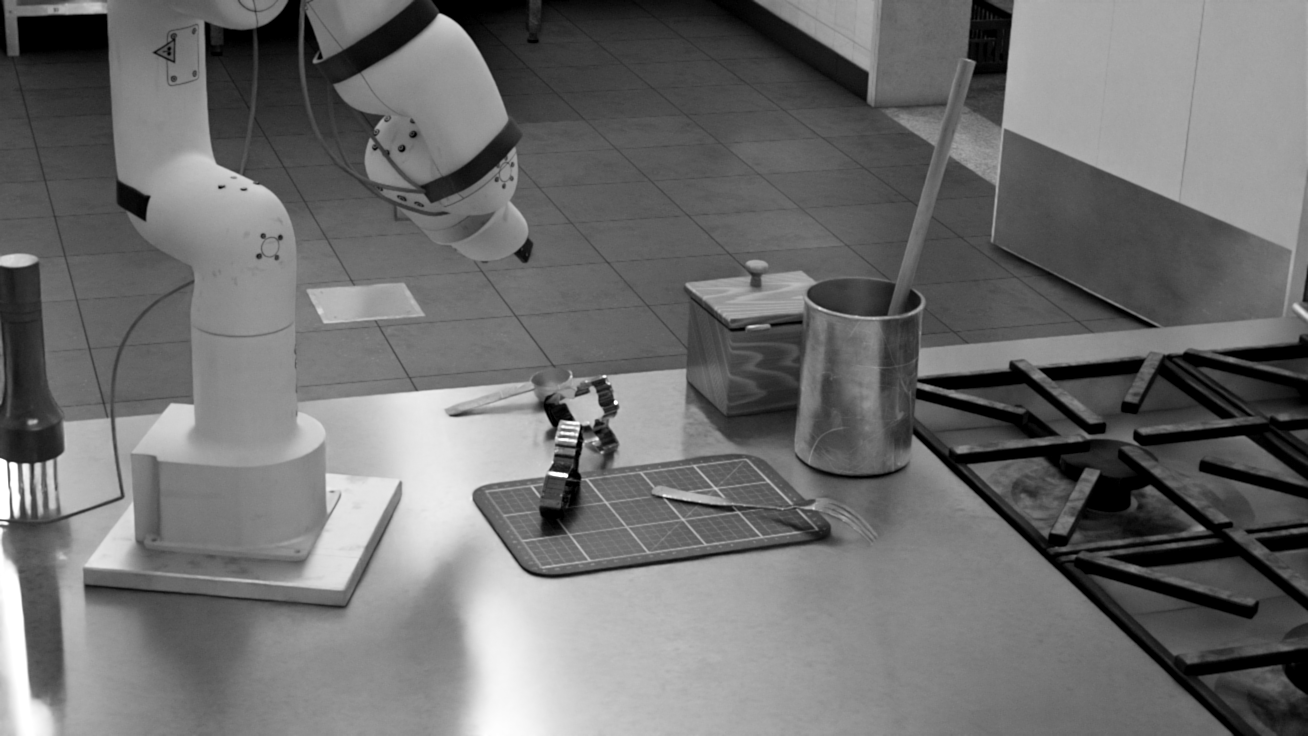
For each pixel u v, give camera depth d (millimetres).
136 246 5284
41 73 6708
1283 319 2424
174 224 1743
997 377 2242
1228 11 4657
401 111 1756
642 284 5164
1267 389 2350
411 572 1799
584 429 2057
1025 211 5356
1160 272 4959
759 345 2102
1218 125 4732
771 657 1691
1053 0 5154
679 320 4954
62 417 1896
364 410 2102
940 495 1972
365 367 4632
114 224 5428
